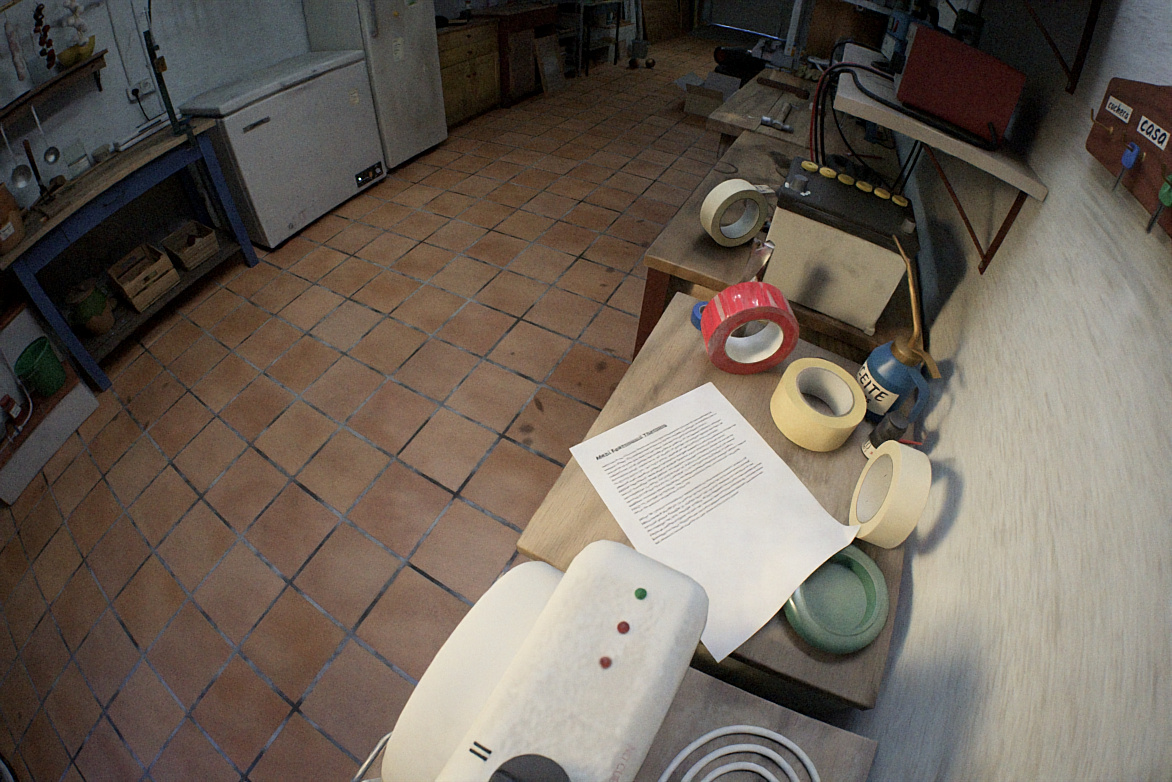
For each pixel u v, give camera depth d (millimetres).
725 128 1252
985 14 587
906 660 376
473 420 1622
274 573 1233
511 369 1775
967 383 491
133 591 1126
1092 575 188
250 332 1896
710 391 608
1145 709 91
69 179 1452
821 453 548
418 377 1740
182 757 841
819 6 2728
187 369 1749
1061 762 131
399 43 2323
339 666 1083
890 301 709
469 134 3330
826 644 379
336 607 1188
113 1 1170
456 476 1479
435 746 189
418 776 187
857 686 371
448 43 2842
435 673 207
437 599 1225
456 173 2861
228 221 1993
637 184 2787
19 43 844
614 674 185
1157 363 173
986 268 514
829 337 726
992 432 397
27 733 692
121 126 1589
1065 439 271
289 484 1430
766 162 1050
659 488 517
